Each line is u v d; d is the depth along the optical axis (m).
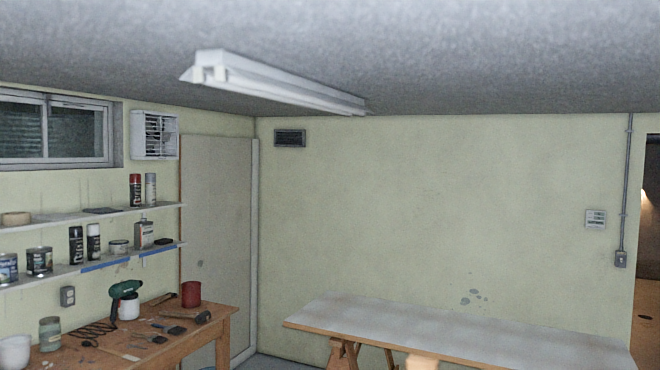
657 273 6.639
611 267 2.807
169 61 1.427
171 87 2.057
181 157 3.009
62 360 2.020
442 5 0.820
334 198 3.581
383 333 2.657
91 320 2.466
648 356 4.091
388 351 3.237
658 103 2.210
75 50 1.294
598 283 2.843
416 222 3.312
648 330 4.707
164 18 0.947
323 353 3.709
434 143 3.222
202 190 3.215
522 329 2.770
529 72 1.465
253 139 3.757
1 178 2.000
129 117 2.629
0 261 1.880
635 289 6.160
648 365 3.913
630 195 2.742
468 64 1.358
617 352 2.476
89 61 1.461
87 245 2.314
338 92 2.005
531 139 2.954
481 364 2.318
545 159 2.927
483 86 1.793
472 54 1.219
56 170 2.234
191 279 3.157
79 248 2.232
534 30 0.970
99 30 1.060
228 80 1.251
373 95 2.169
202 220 3.233
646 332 4.652
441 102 2.399
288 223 3.774
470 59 1.285
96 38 1.141
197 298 2.727
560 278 2.932
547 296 2.971
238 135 3.640
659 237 6.602
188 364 3.176
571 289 2.909
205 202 3.253
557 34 0.997
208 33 1.064
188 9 0.881
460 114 3.111
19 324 2.108
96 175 2.446
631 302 2.774
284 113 3.401
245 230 3.748
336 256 3.605
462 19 0.903
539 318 3.000
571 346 2.540
